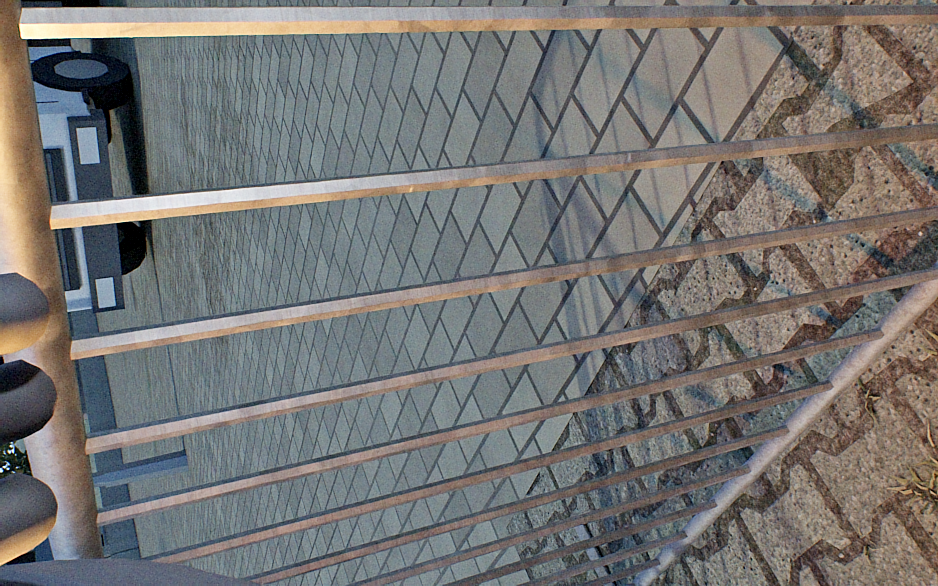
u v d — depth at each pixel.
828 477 1.393
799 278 1.387
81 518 0.654
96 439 0.610
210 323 0.559
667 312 1.703
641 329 0.812
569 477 2.140
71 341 0.523
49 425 0.550
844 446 1.355
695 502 1.706
